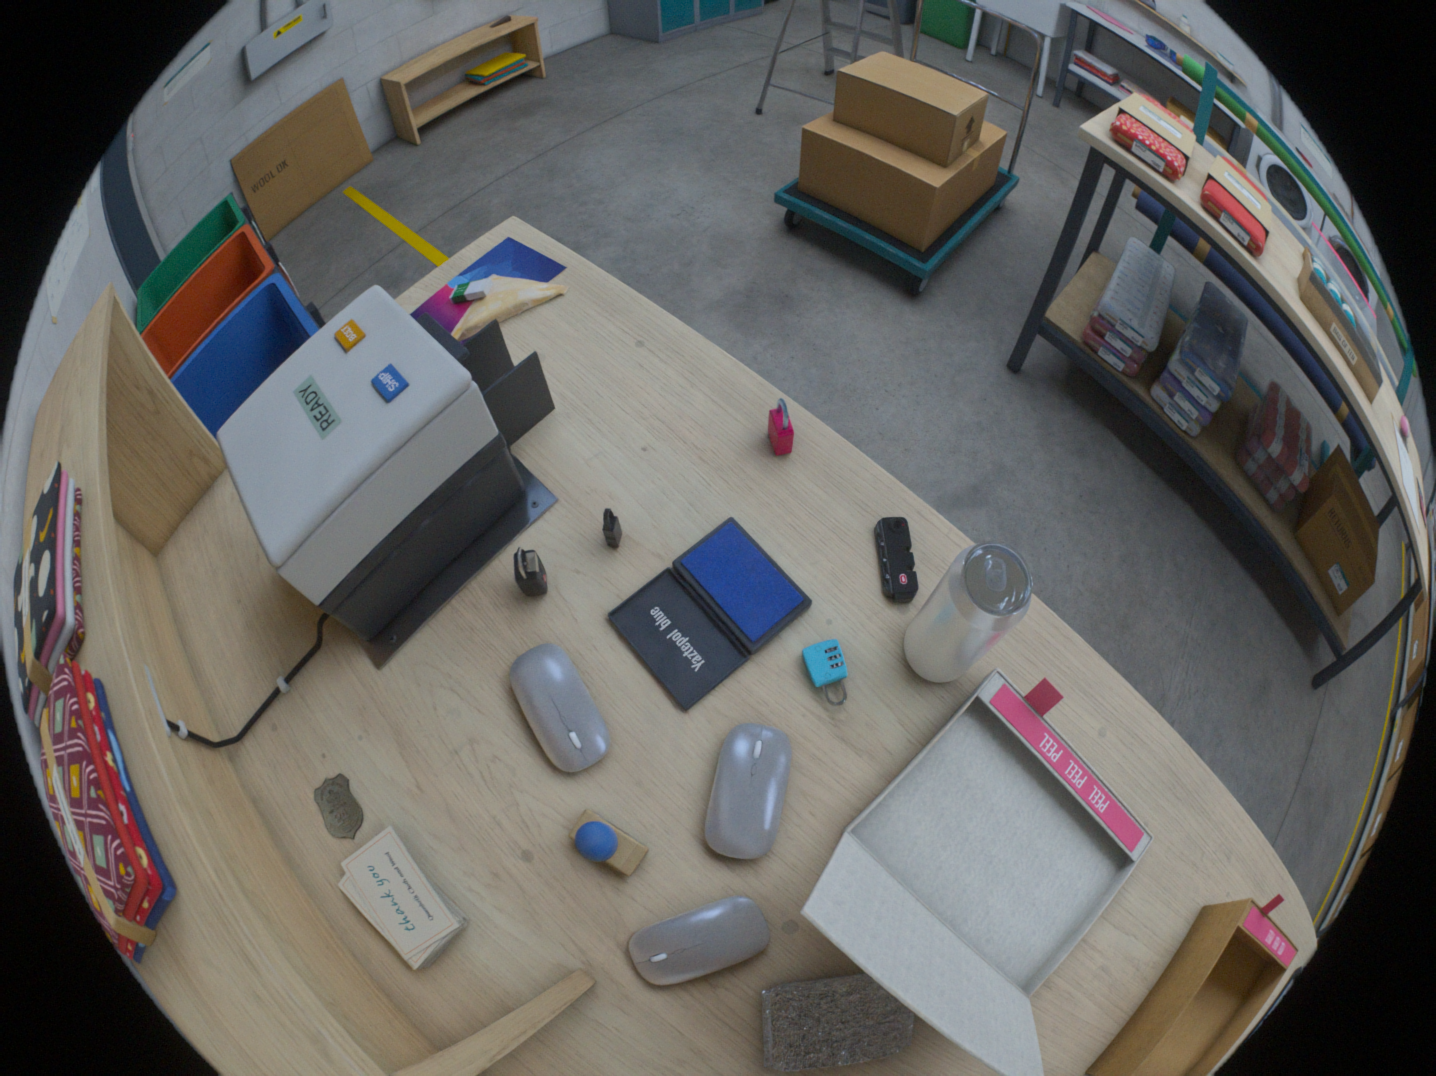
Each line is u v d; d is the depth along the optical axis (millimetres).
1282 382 1914
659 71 2749
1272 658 1423
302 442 460
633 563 620
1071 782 496
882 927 363
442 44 2373
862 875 425
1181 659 1453
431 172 2416
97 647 189
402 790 528
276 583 615
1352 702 1288
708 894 495
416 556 565
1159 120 1027
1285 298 856
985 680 540
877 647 582
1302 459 1234
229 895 154
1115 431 1762
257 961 141
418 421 469
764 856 508
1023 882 481
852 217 1902
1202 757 1328
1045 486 1681
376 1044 337
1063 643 577
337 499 444
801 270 2022
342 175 2466
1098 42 2431
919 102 1504
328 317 2037
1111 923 451
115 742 164
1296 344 1409
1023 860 490
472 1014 436
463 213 2238
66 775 115
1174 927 433
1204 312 1385
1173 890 454
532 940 474
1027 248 2115
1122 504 1655
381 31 2000
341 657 581
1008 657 574
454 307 771
